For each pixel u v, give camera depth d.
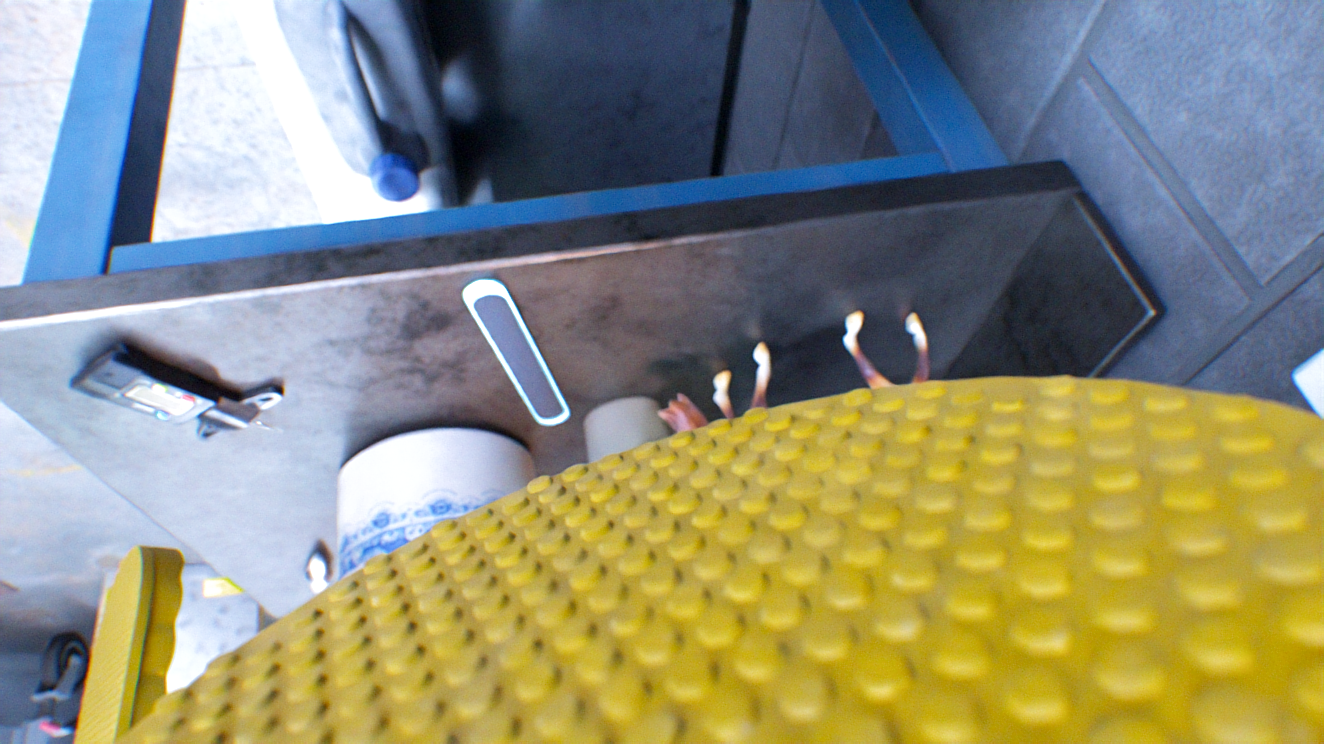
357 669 0.061
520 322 0.496
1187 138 0.444
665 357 0.573
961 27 0.634
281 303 0.441
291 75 1.038
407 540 0.529
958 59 0.645
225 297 0.430
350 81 0.789
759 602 0.053
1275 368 0.413
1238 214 0.420
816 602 0.051
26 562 2.427
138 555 0.401
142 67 0.562
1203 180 0.438
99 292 0.426
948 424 0.069
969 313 0.613
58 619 2.824
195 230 1.496
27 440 1.923
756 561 0.058
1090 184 0.522
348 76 0.785
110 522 2.334
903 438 0.069
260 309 0.442
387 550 0.529
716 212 0.481
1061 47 0.528
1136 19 0.466
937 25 0.667
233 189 1.436
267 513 0.643
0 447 1.923
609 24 1.074
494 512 0.086
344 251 0.450
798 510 0.062
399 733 0.052
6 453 1.948
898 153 0.764
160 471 0.557
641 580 0.061
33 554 2.395
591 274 0.477
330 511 0.663
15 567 2.439
